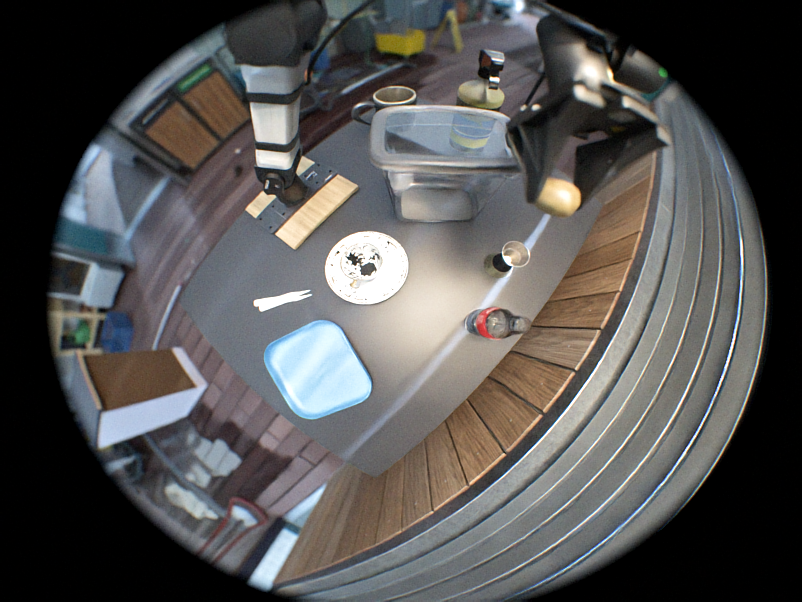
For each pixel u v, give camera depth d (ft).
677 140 1.138
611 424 0.779
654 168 1.278
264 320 1.354
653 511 0.252
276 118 0.616
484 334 1.023
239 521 3.139
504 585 0.345
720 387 0.346
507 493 0.891
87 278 2.972
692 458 0.283
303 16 0.218
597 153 0.462
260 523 3.340
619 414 0.780
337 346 1.326
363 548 0.960
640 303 1.008
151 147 3.351
